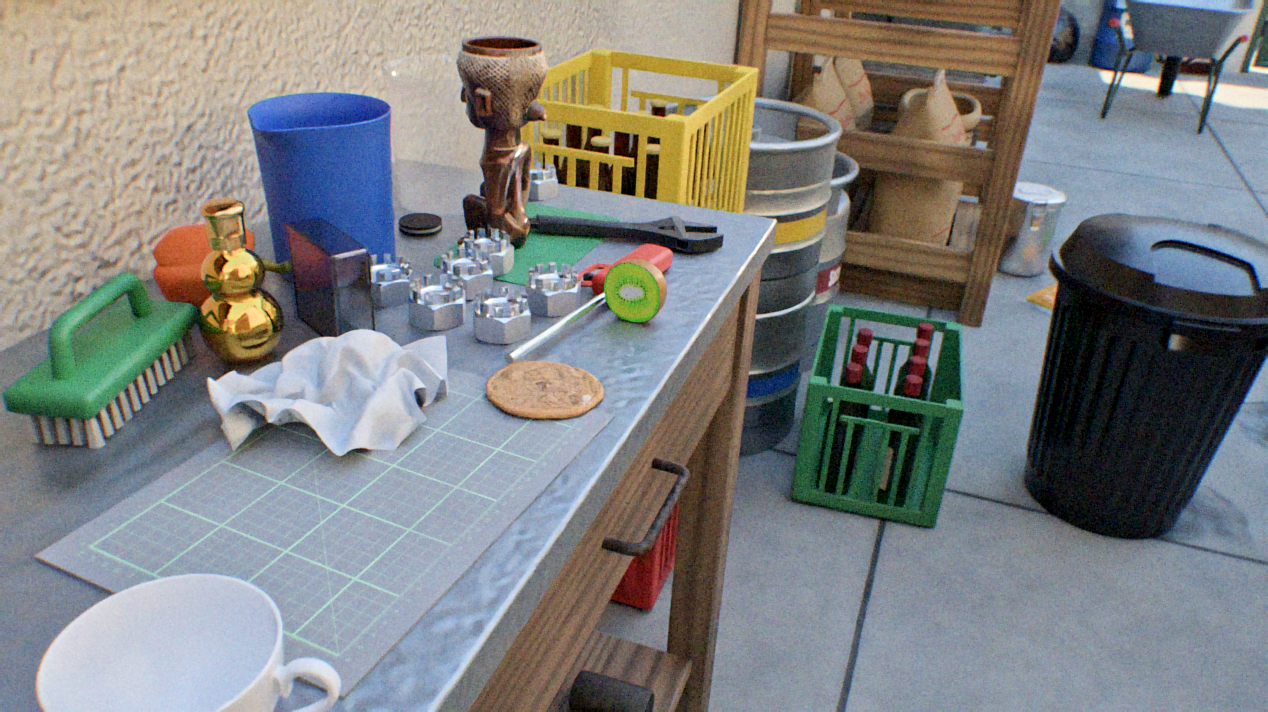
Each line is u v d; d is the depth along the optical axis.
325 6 1.050
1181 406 1.822
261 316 0.737
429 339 0.743
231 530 0.576
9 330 0.768
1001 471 2.218
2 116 0.726
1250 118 5.478
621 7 1.877
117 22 0.804
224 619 0.462
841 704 1.594
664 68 1.698
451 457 0.653
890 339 2.260
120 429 0.669
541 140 1.593
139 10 0.823
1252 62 6.680
